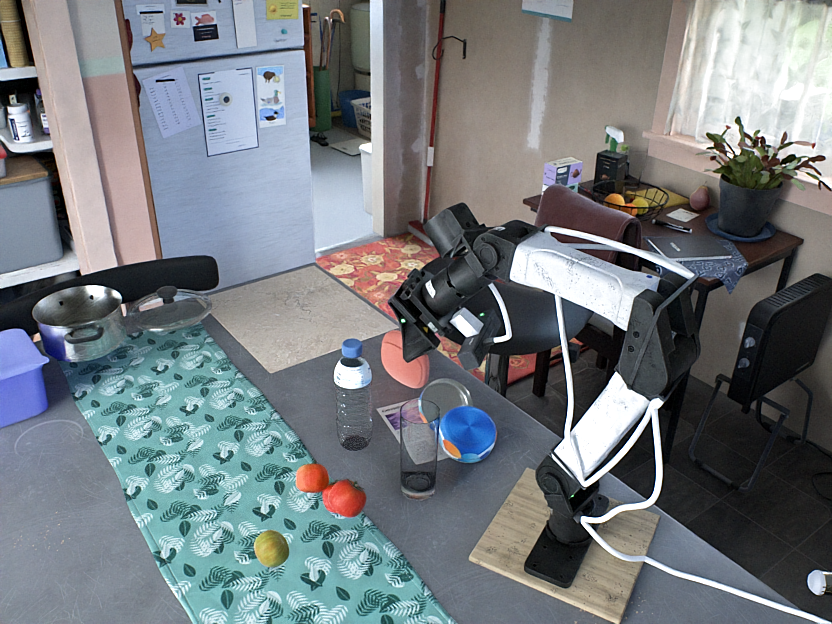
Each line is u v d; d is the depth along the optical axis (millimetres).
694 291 3041
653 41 2867
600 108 3161
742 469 2662
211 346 1606
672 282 898
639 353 887
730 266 2385
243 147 2831
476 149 3876
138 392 1458
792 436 2817
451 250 1078
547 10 3237
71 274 2859
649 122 2985
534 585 1066
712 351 3053
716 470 2655
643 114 2997
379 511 1196
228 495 1219
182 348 1597
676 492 2555
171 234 2800
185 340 1625
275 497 1218
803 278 2652
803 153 2597
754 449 2758
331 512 1191
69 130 2111
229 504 1202
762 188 2506
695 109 2815
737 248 2509
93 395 1446
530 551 1104
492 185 3855
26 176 2239
